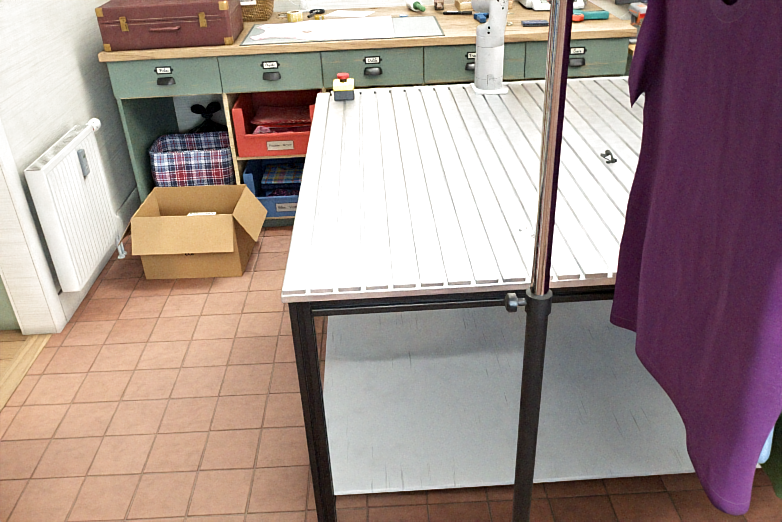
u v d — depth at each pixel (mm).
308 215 1543
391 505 1861
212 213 3105
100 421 2195
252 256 3111
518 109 2151
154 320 2687
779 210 657
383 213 1565
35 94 2554
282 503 1881
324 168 1784
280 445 2074
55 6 2748
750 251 710
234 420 2175
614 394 1867
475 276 1288
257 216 3013
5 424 2198
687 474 1912
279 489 1924
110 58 2860
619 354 2018
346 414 1840
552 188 829
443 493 1890
